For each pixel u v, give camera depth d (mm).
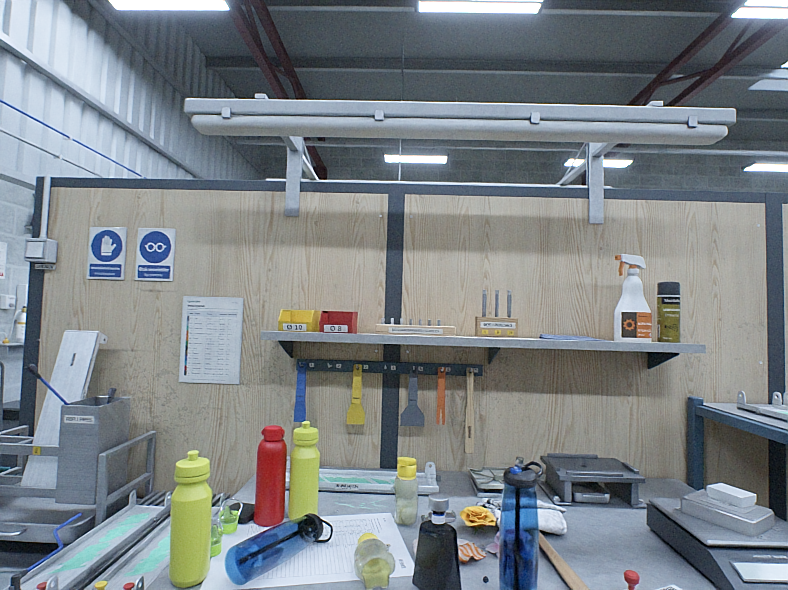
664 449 1564
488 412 1587
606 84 7997
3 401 3724
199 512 866
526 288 1607
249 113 1252
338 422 1598
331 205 1641
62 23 4382
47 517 1396
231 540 1039
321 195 1644
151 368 1626
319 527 1030
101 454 1311
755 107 8631
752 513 994
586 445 1572
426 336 1403
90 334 1544
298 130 1269
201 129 1280
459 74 7831
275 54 7382
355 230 1634
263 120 1251
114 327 1637
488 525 1157
